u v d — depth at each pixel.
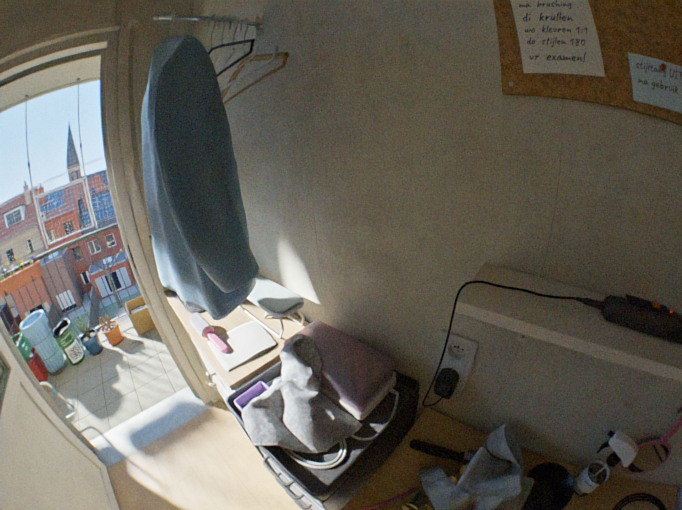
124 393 1.354
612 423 0.303
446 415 0.609
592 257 0.295
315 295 0.797
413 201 0.474
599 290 0.298
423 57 0.352
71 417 0.991
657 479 0.190
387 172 0.487
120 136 0.766
